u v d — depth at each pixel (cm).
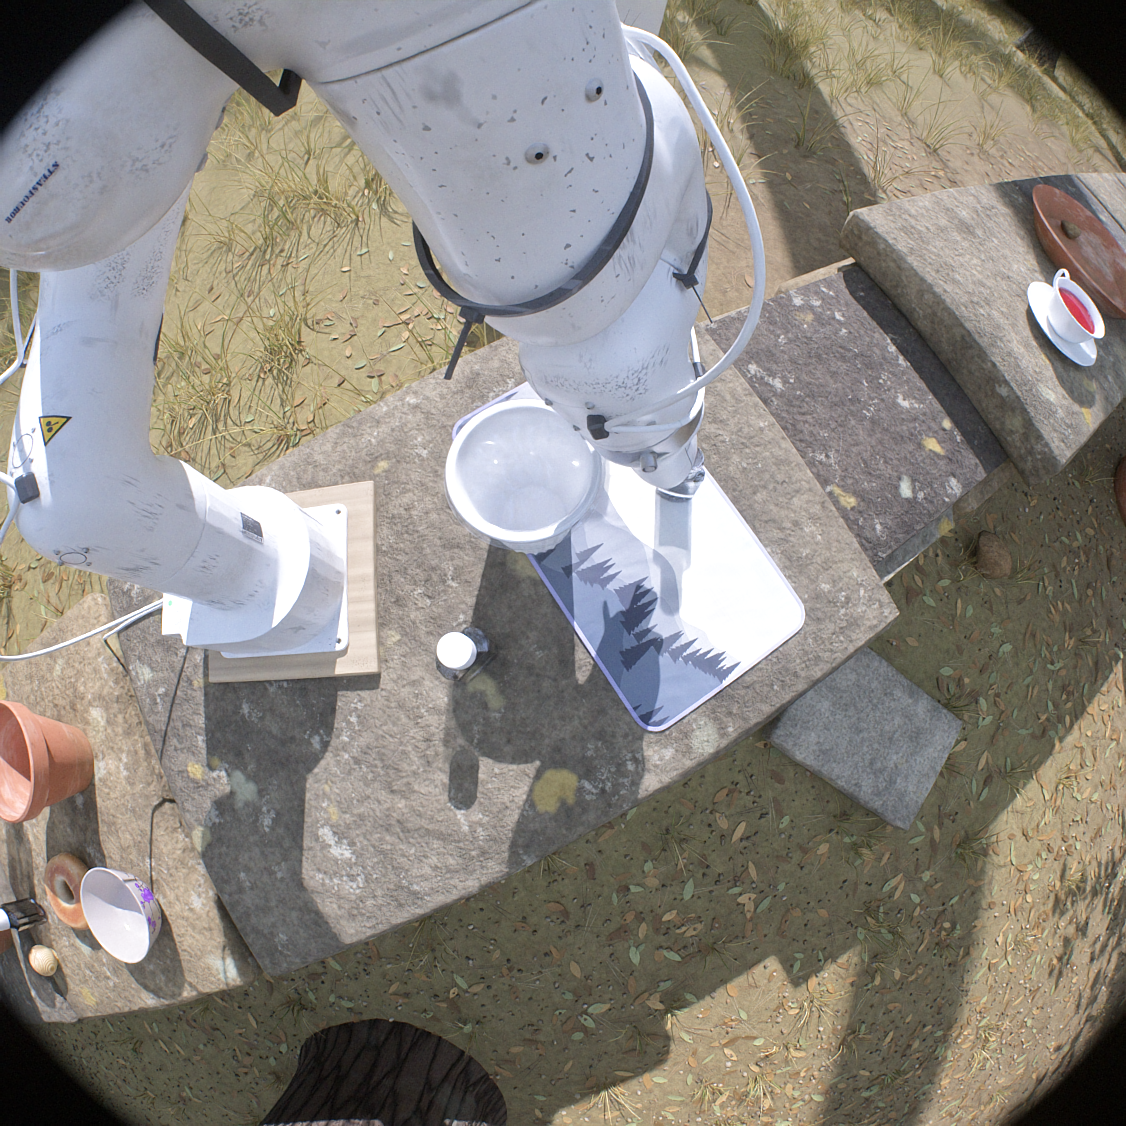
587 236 13.4
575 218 12.7
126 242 8.7
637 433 26.9
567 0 7.0
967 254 56.4
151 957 35.2
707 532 45.7
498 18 6.9
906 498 55.0
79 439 17.6
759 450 47.8
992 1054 83.8
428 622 43.9
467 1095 81.2
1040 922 94.6
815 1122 83.2
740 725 42.0
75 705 41.2
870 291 62.5
